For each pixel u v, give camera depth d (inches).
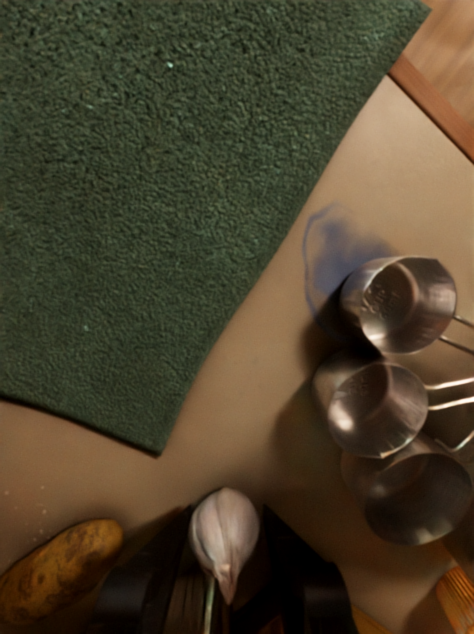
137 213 5.19
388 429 5.99
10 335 5.58
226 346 6.09
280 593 4.98
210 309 5.66
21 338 5.61
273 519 5.94
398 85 5.11
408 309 6.05
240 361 6.19
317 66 4.76
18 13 4.39
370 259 5.77
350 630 3.59
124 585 3.84
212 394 6.35
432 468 6.78
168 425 6.23
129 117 4.81
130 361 5.87
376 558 7.89
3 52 4.49
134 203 5.15
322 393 5.55
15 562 7.17
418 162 5.41
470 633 7.03
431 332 5.29
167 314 5.66
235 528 5.67
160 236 5.32
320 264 5.77
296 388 6.44
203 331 5.77
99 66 4.61
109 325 5.67
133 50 4.59
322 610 3.76
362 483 5.74
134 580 3.91
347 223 5.61
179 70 4.69
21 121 4.74
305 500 7.24
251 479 6.98
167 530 5.47
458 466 5.83
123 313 5.63
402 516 6.58
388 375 6.40
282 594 4.93
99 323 5.65
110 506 6.92
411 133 5.27
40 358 5.72
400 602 8.38
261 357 6.20
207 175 5.11
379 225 5.65
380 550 7.82
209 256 5.42
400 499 6.98
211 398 6.37
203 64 4.69
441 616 8.65
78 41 4.52
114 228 5.23
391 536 6.06
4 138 4.78
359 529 7.59
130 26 4.51
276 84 4.81
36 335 5.63
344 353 5.88
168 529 5.50
